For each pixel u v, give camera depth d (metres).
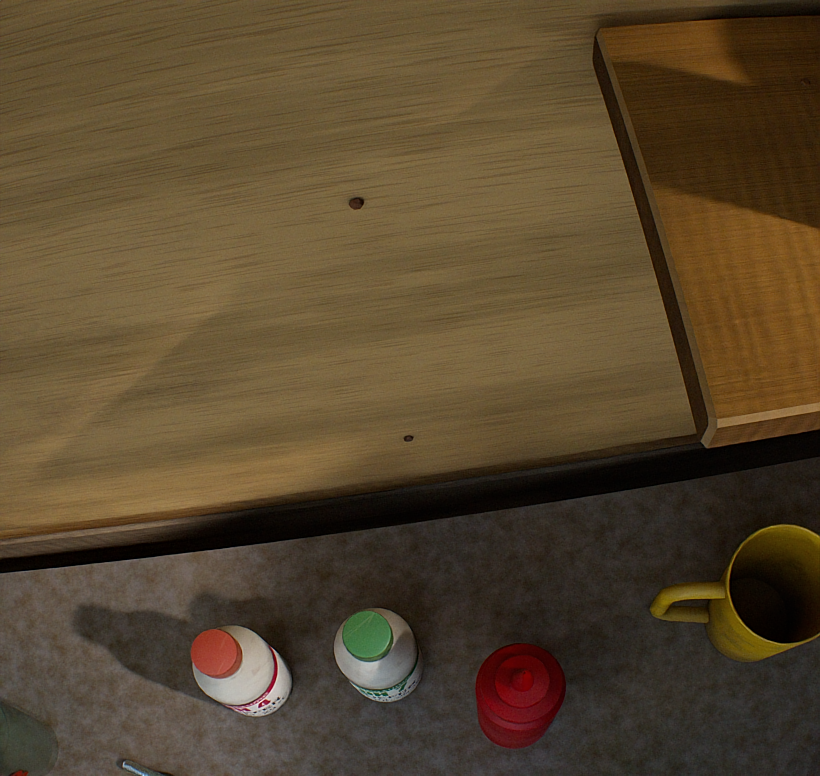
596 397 0.708
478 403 0.690
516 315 0.585
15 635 0.790
